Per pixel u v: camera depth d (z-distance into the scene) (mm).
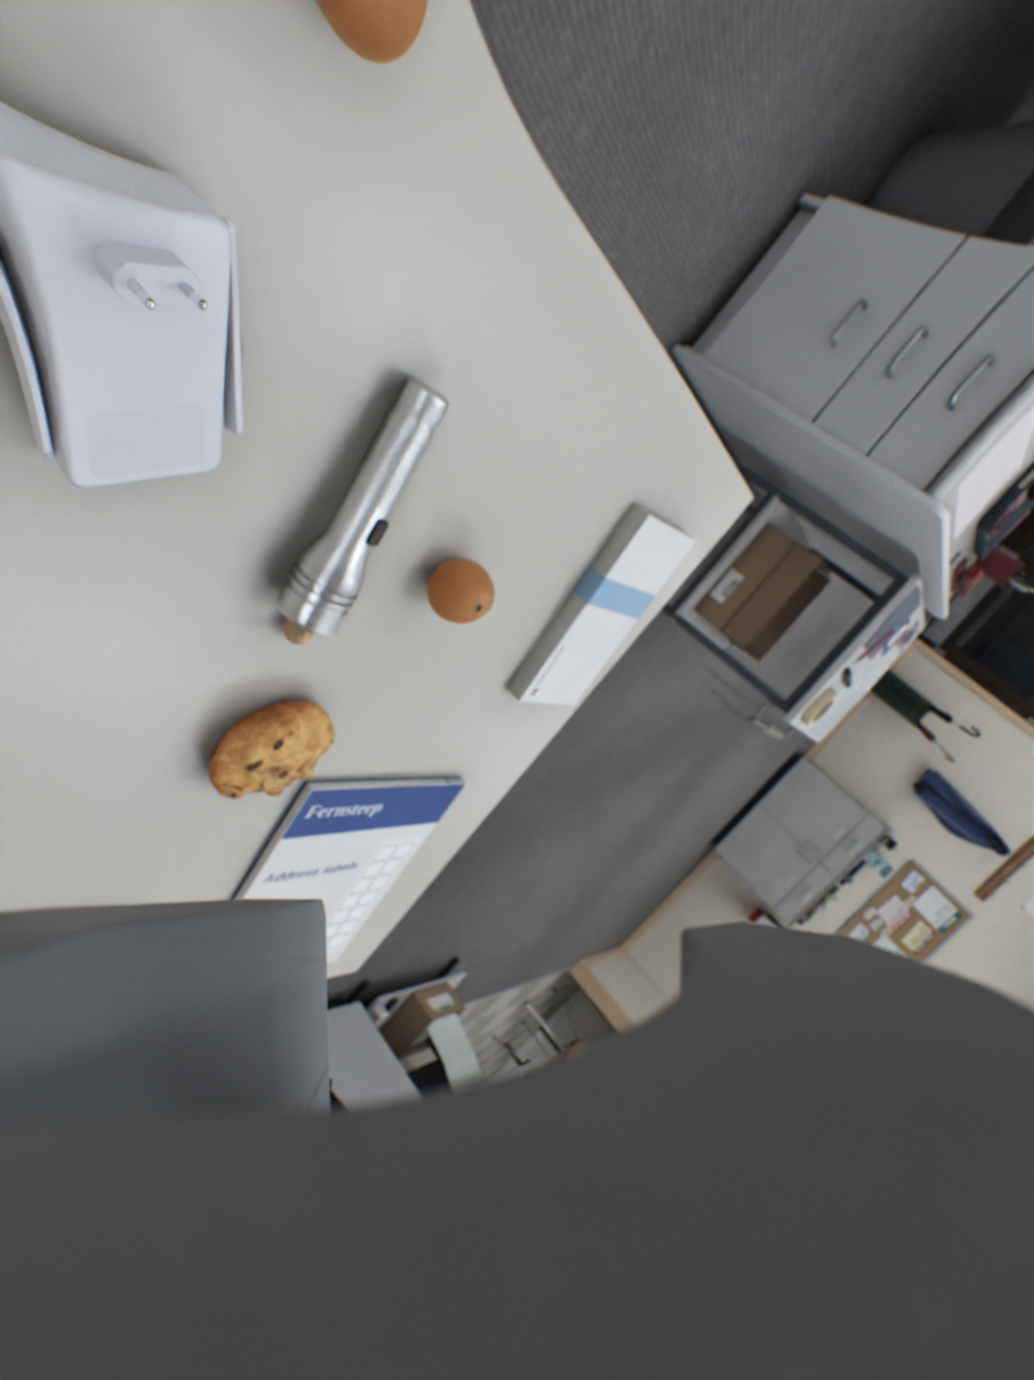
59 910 71
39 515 357
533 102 1115
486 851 3099
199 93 294
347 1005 3057
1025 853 5165
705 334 1721
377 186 351
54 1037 55
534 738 887
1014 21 1750
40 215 250
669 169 1351
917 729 5665
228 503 423
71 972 57
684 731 3682
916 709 5448
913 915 5500
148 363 299
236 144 307
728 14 1255
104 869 562
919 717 5617
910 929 5499
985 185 1646
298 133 318
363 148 336
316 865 738
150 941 67
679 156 1346
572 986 6534
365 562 473
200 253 282
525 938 4432
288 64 305
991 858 5288
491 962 4314
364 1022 3041
